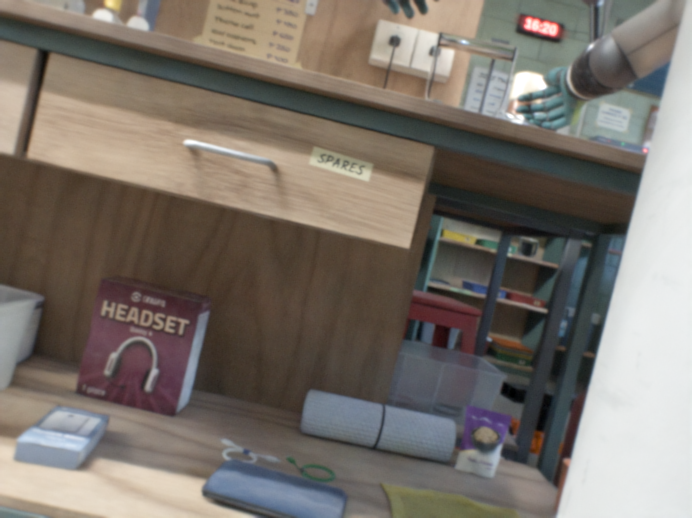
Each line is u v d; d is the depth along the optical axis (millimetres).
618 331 236
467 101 3933
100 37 698
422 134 728
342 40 1322
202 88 726
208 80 718
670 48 656
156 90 720
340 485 994
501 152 732
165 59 716
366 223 733
